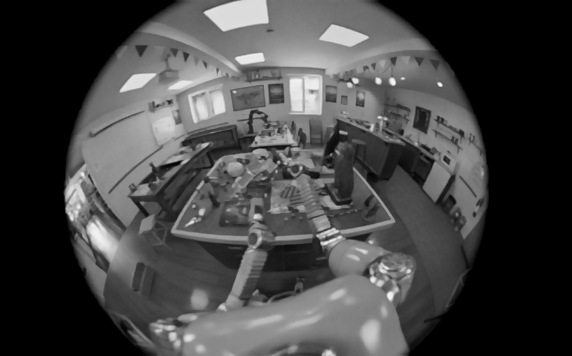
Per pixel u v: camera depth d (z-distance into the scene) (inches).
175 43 14.39
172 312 22.67
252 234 14.06
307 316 3.25
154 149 94.24
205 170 118.51
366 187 27.70
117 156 45.77
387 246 42.93
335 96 122.95
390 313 1.97
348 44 33.51
